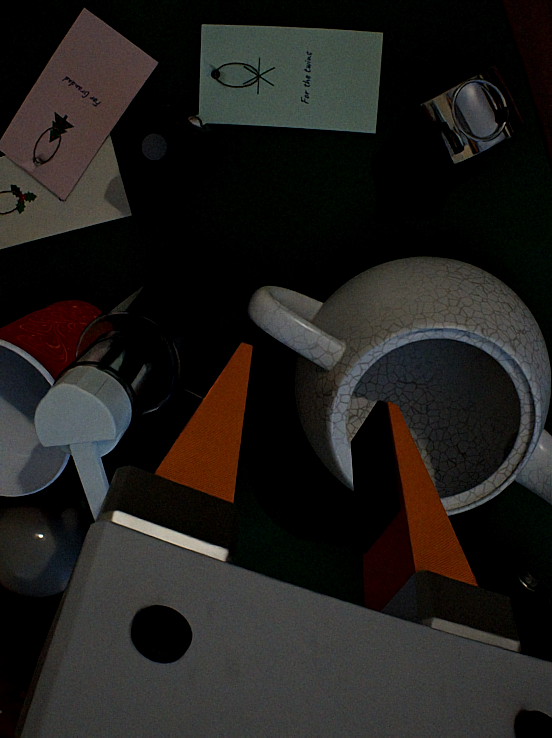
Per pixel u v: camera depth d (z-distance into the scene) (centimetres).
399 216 36.0
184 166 33.1
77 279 39.4
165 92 35.0
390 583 11.3
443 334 30.0
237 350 13.8
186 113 34.8
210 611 7.4
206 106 35.0
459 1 31.7
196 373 40.6
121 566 7.4
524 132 33.6
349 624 8.1
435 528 11.8
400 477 12.6
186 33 33.8
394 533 11.9
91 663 6.3
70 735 5.7
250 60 33.9
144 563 7.6
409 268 32.6
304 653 7.5
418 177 35.1
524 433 31.2
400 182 35.3
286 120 34.8
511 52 32.2
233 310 39.0
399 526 11.9
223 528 9.4
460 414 38.8
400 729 7.1
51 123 36.0
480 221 35.5
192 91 34.9
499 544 42.4
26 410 37.5
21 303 40.4
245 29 33.3
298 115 34.6
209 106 34.9
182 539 9.0
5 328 32.8
